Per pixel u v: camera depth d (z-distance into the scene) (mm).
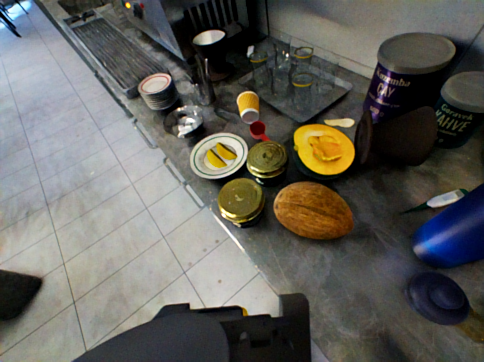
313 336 330
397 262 369
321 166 417
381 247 385
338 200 350
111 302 1254
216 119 622
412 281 320
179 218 1490
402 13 501
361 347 316
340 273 371
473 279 344
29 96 2587
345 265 377
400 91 461
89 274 1358
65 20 1102
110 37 998
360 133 455
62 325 1224
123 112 2223
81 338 1178
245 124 596
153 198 1605
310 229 348
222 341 51
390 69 438
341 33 633
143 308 1215
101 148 1971
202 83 605
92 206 1635
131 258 1379
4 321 1277
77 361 61
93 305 1258
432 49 439
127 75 752
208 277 1260
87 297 1286
